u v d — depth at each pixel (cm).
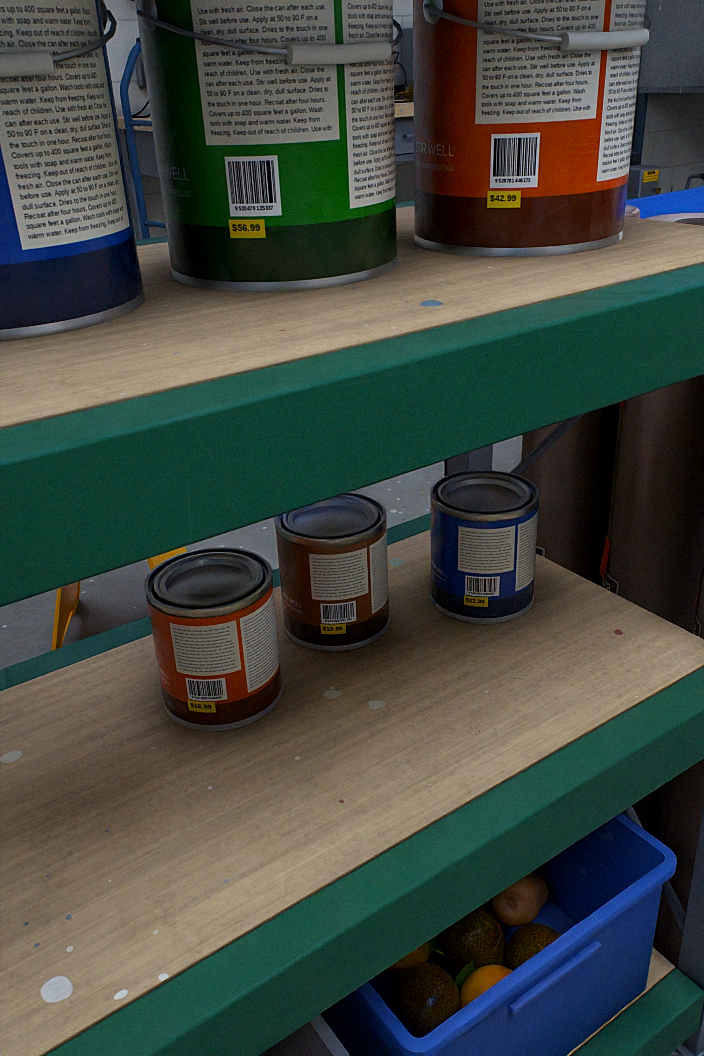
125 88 277.0
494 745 77.1
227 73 56.1
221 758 77.0
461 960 103.1
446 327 52.5
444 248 71.5
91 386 44.9
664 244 70.6
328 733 79.3
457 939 103.2
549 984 88.7
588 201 68.1
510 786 72.9
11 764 77.5
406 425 48.9
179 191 61.5
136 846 68.8
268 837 69.0
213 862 67.1
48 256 52.3
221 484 43.4
